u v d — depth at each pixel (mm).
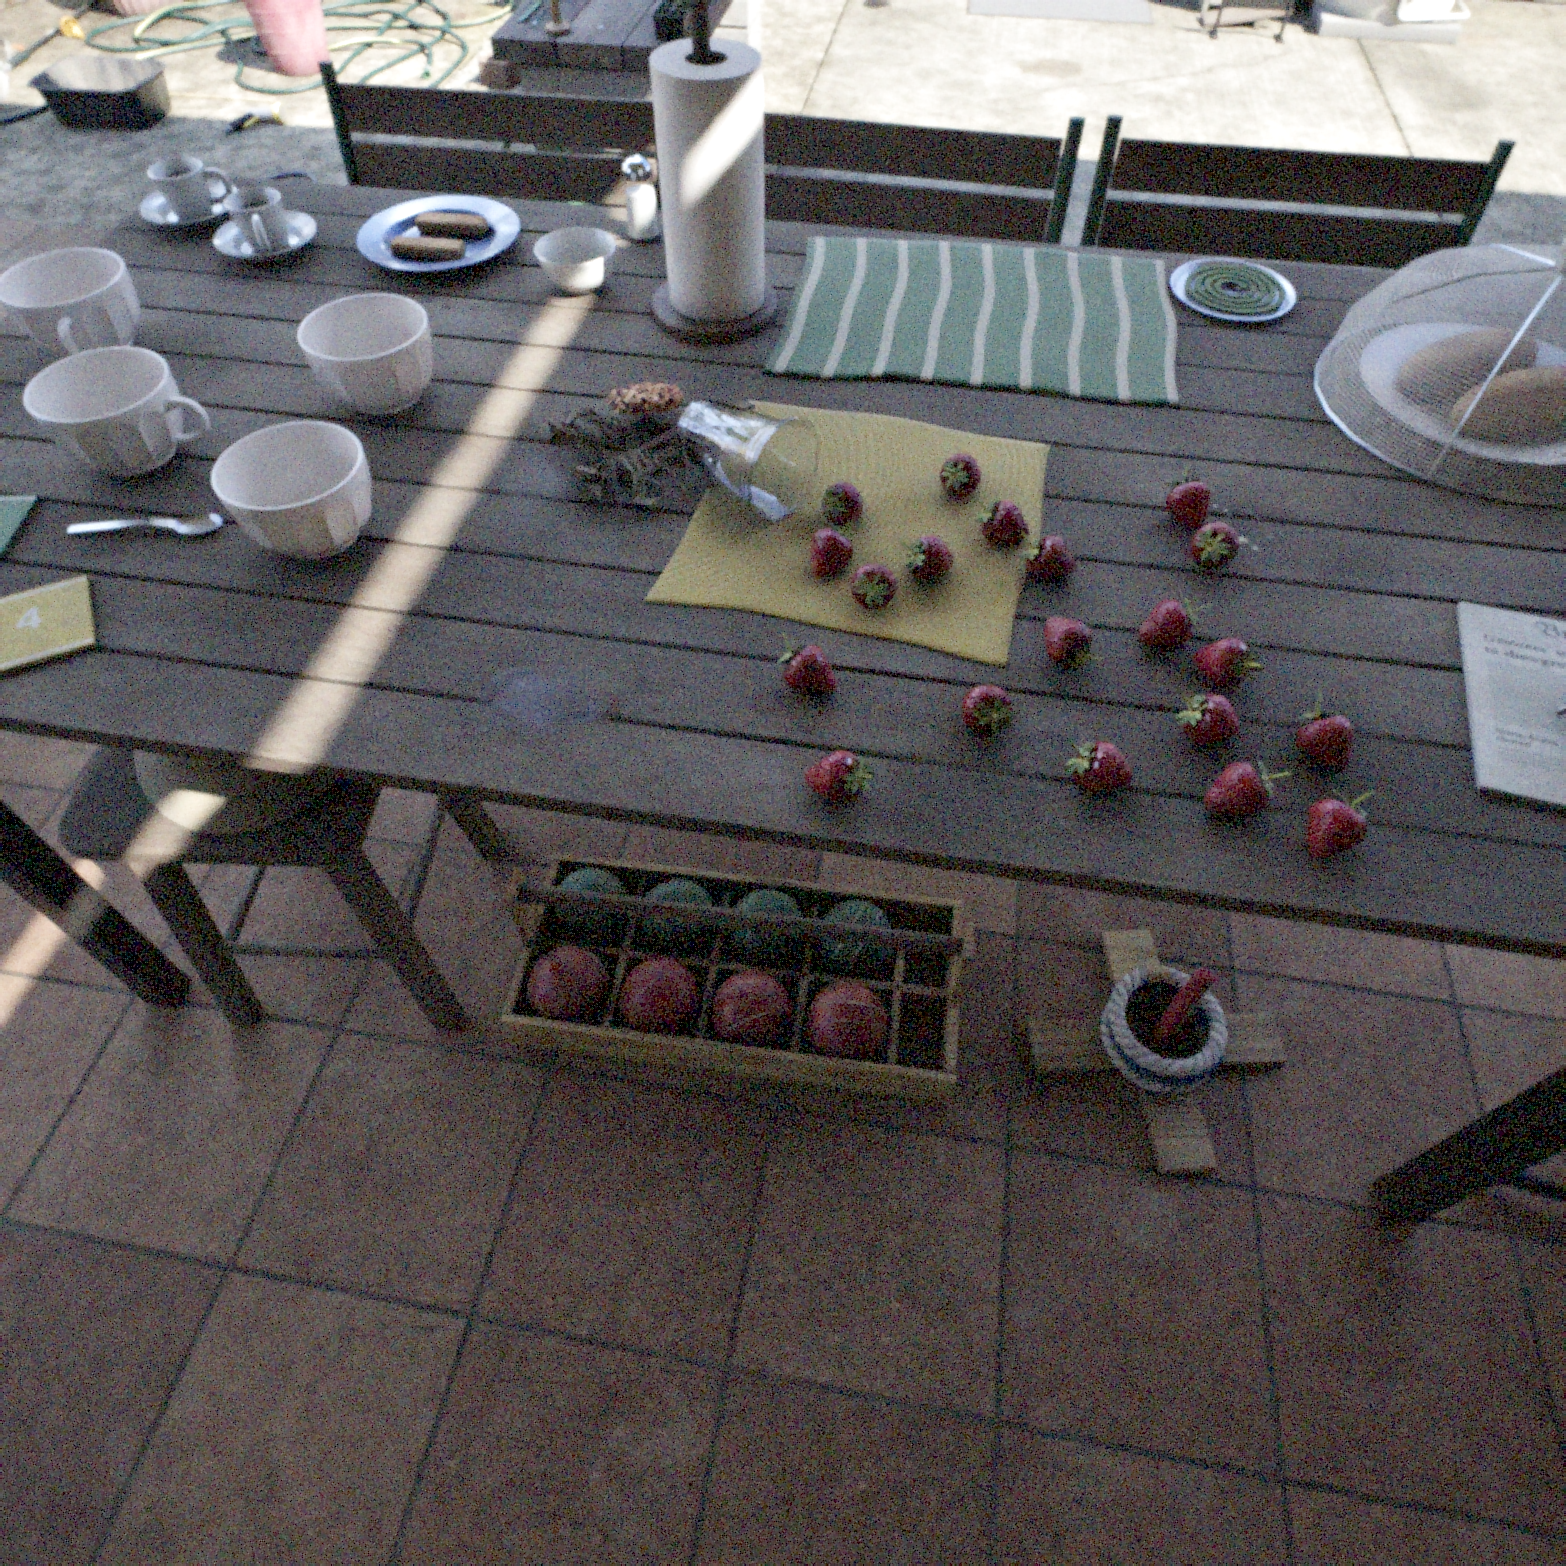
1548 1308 1192
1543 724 758
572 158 1419
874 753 752
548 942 1410
